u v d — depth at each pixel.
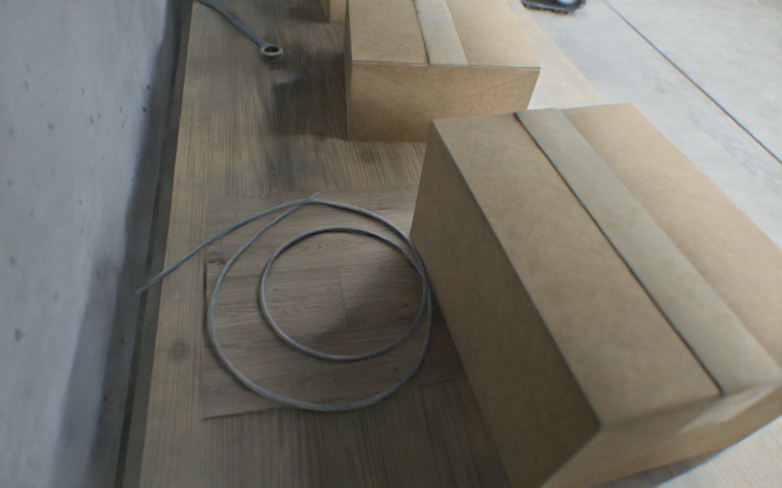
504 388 0.395
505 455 0.412
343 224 0.586
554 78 0.859
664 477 0.425
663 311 0.340
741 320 0.340
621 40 1.488
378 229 0.586
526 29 0.976
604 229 0.386
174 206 0.588
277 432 0.424
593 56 1.406
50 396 0.387
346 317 0.502
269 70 0.802
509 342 0.375
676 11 1.668
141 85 0.752
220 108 0.724
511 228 0.379
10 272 0.347
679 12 1.664
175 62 1.024
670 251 0.376
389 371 0.466
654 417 0.297
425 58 0.625
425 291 0.523
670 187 0.428
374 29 0.664
